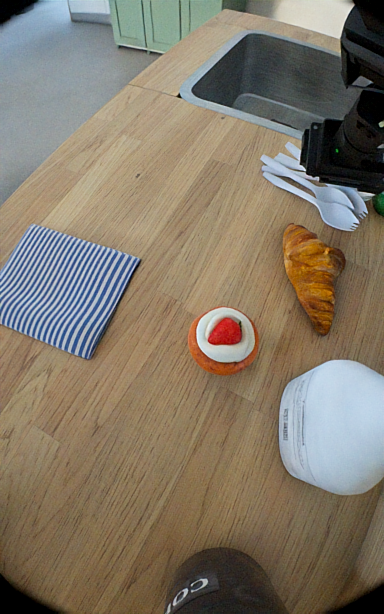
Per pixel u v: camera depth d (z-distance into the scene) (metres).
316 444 0.211
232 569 0.216
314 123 0.353
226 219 0.427
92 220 0.425
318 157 0.344
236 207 0.436
